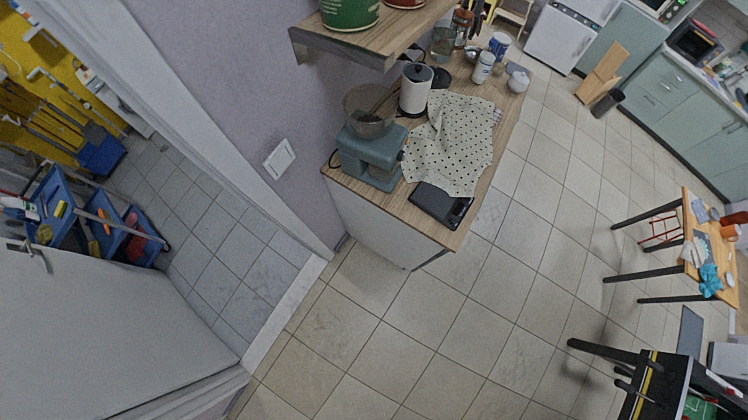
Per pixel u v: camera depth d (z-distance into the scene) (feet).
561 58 6.825
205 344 3.914
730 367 3.120
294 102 1.644
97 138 5.011
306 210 2.841
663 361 2.106
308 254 5.198
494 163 2.605
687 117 5.016
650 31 4.421
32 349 1.211
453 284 4.986
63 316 1.769
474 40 7.803
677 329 4.235
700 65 3.958
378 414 4.072
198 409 2.513
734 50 3.518
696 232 2.801
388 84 2.914
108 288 2.866
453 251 2.293
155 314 3.441
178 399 2.367
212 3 0.742
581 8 5.047
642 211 5.534
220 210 5.524
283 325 4.680
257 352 4.460
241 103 1.235
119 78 0.597
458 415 4.024
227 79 1.059
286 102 1.570
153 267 4.986
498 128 2.775
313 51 1.488
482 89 2.998
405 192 2.480
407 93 2.469
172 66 0.766
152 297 3.773
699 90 4.236
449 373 4.353
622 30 5.006
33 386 1.017
